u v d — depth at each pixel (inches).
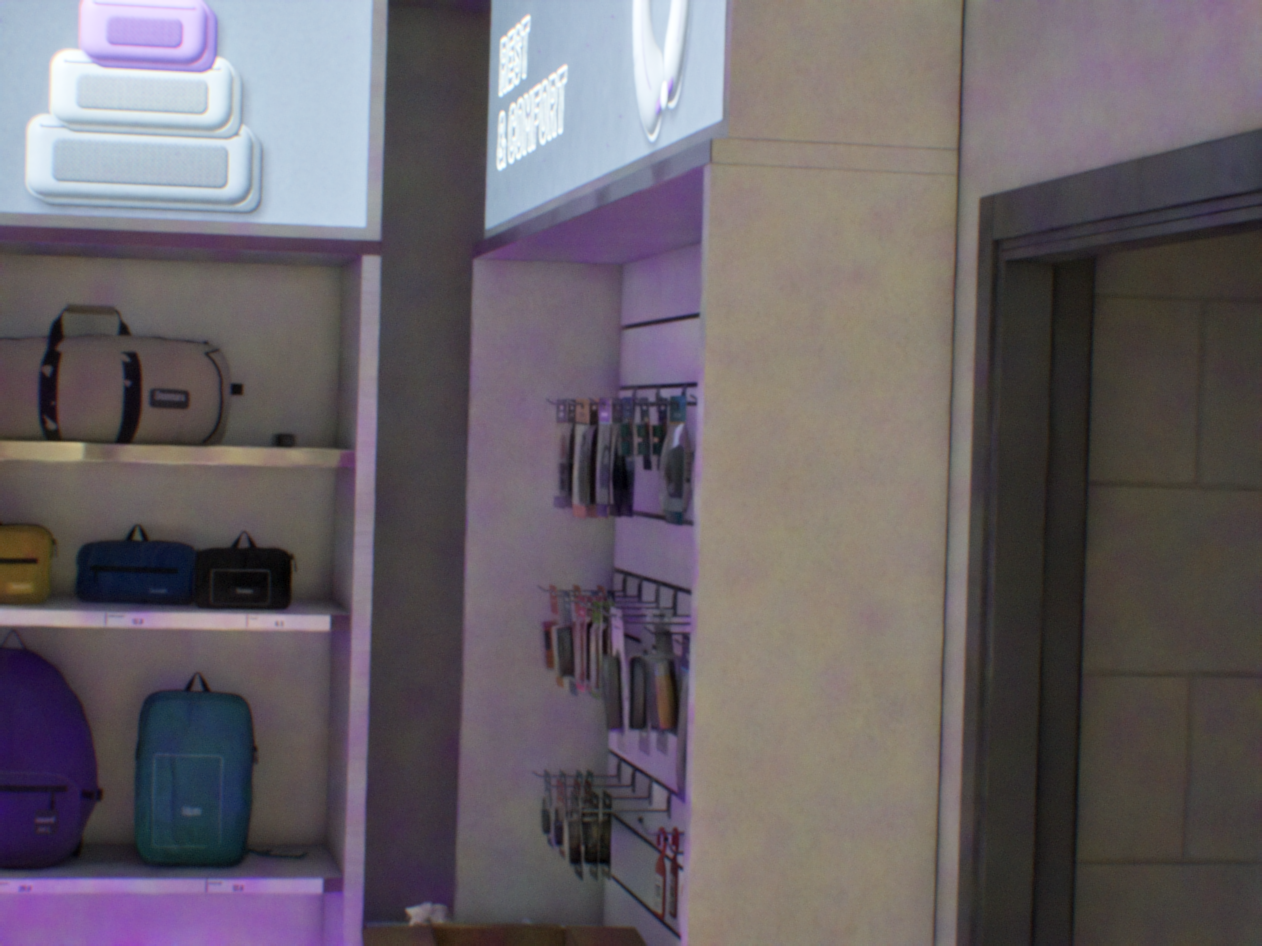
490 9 225.67
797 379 128.99
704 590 128.38
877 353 129.68
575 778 209.29
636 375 202.61
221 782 210.43
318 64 207.11
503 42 200.65
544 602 208.57
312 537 224.41
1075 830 125.09
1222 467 131.80
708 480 128.31
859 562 129.73
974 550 125.05
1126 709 131.16
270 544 223.79
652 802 192.85
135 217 204.93
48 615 204.29
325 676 224.84
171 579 212.39
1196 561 131.65
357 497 207.61
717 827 128.73
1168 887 131.73
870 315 129.58
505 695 208.17
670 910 177.09
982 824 123.92
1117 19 110.46
